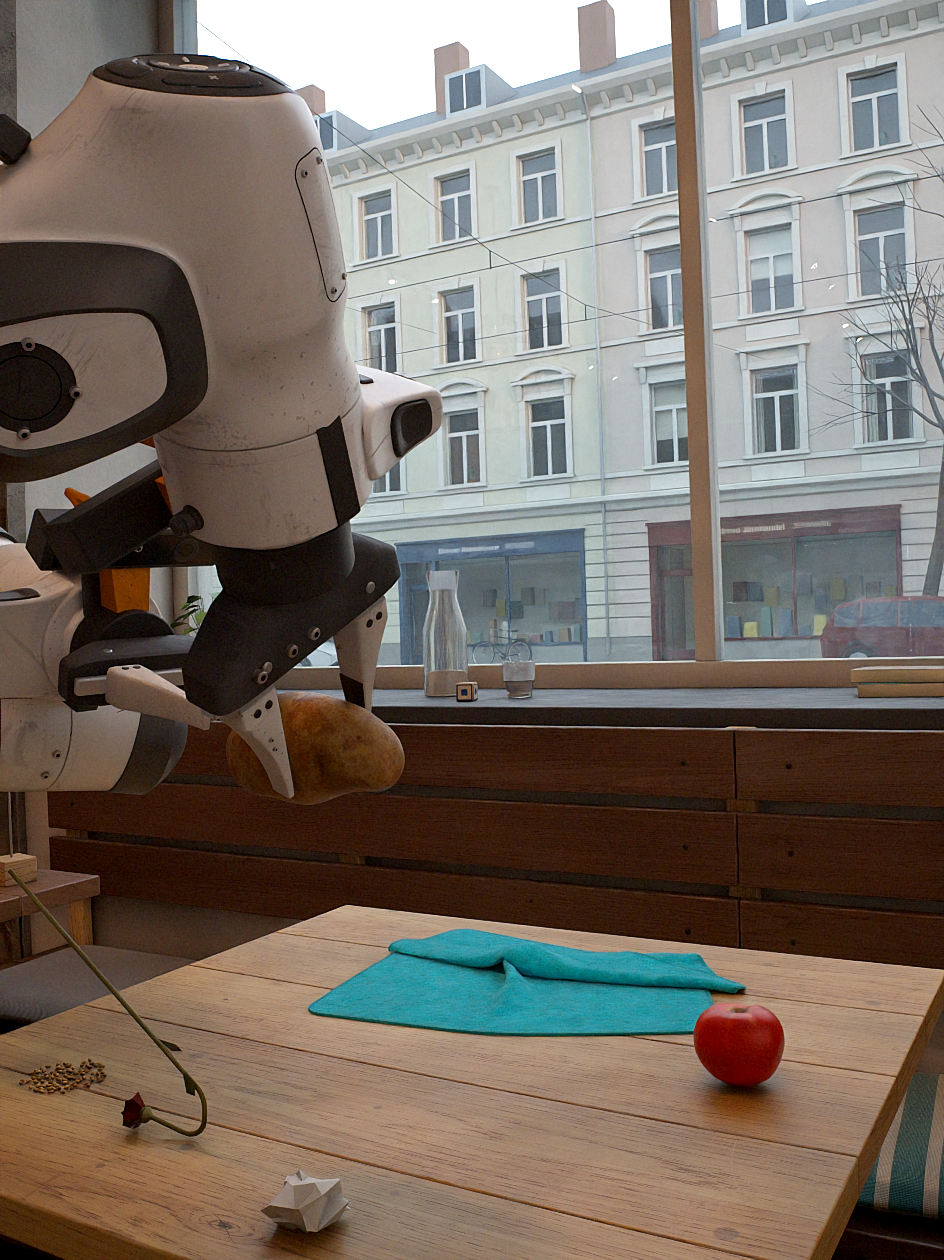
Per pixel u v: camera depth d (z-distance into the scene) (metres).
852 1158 0.697
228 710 0.503
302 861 2.088
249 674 0.504
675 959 1.107
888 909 1.595
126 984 1.978
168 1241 0.628
